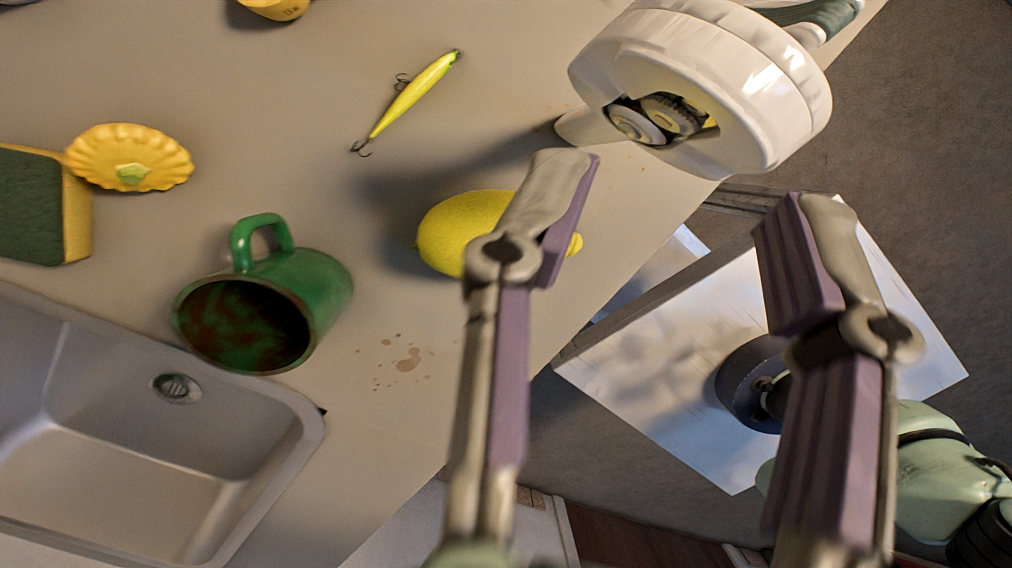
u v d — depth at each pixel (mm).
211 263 308
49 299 314
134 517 483
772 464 382
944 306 1354
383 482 407
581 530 1561
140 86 256
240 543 440
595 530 1594
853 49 1022
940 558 2012
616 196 295
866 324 59
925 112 1089
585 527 1587
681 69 90
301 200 291
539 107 269
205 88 258
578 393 1458
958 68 1041
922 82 1056
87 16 238
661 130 143
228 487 570
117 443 548
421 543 1207
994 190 1186
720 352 508
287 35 247
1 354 407
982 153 1139
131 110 262
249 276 217
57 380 503
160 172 256
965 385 1506
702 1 89
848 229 75
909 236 1244
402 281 318
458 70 259
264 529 436
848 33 252
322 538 443
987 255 1277
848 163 1147
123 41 245
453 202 244
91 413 526
